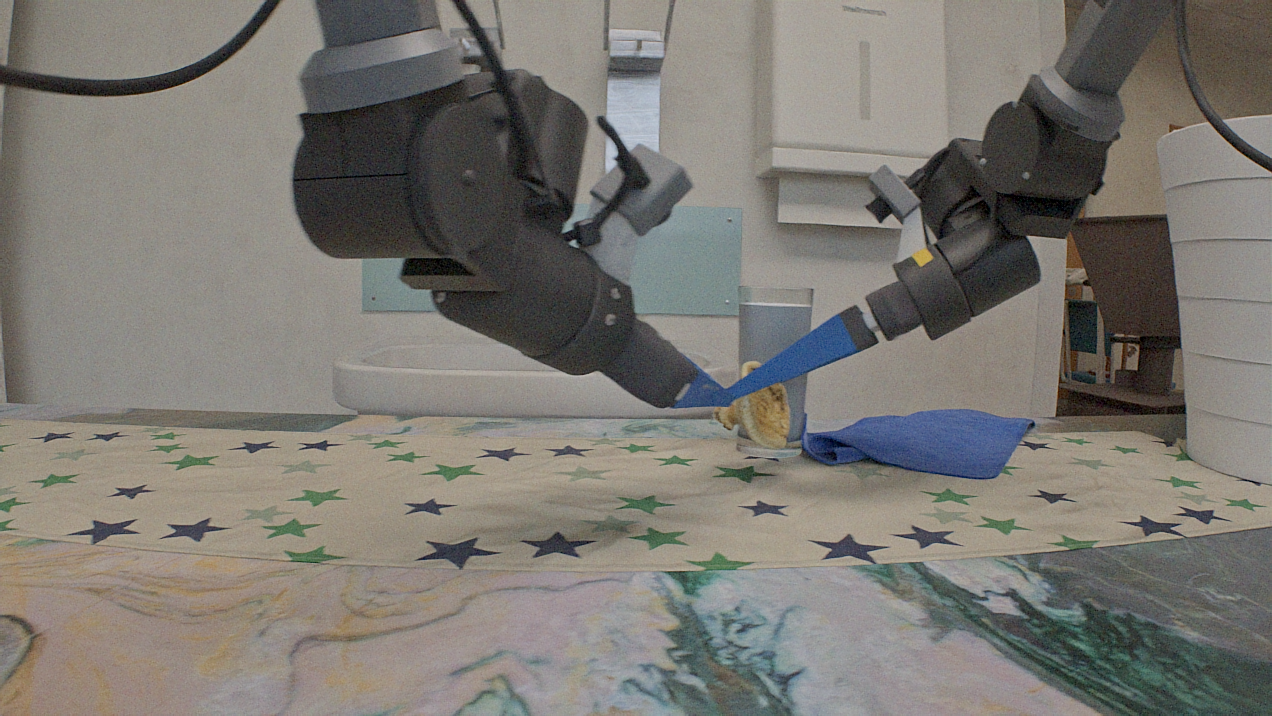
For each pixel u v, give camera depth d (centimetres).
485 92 28.4
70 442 53.6
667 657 27.2
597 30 110.4
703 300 116.0
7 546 31.5
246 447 56.1
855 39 101.3
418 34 21.9
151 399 112.3
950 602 31.6
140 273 109.6
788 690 24.8
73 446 52.4
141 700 21.0
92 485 43.0
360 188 22.9
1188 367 55.5
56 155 105.8
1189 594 30.3
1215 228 48.7
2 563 29.4
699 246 115.0
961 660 26.3
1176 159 52.1
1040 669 25.1
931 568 35.7
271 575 32.5
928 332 45.5
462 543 38.3
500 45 106.9
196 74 19.9
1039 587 32.7
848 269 117.6
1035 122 37.1
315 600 30.4
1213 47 379.9
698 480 51.8
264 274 111.3
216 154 108.4
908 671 25.8
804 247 116.7
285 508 42.1
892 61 102.1
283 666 24.6
